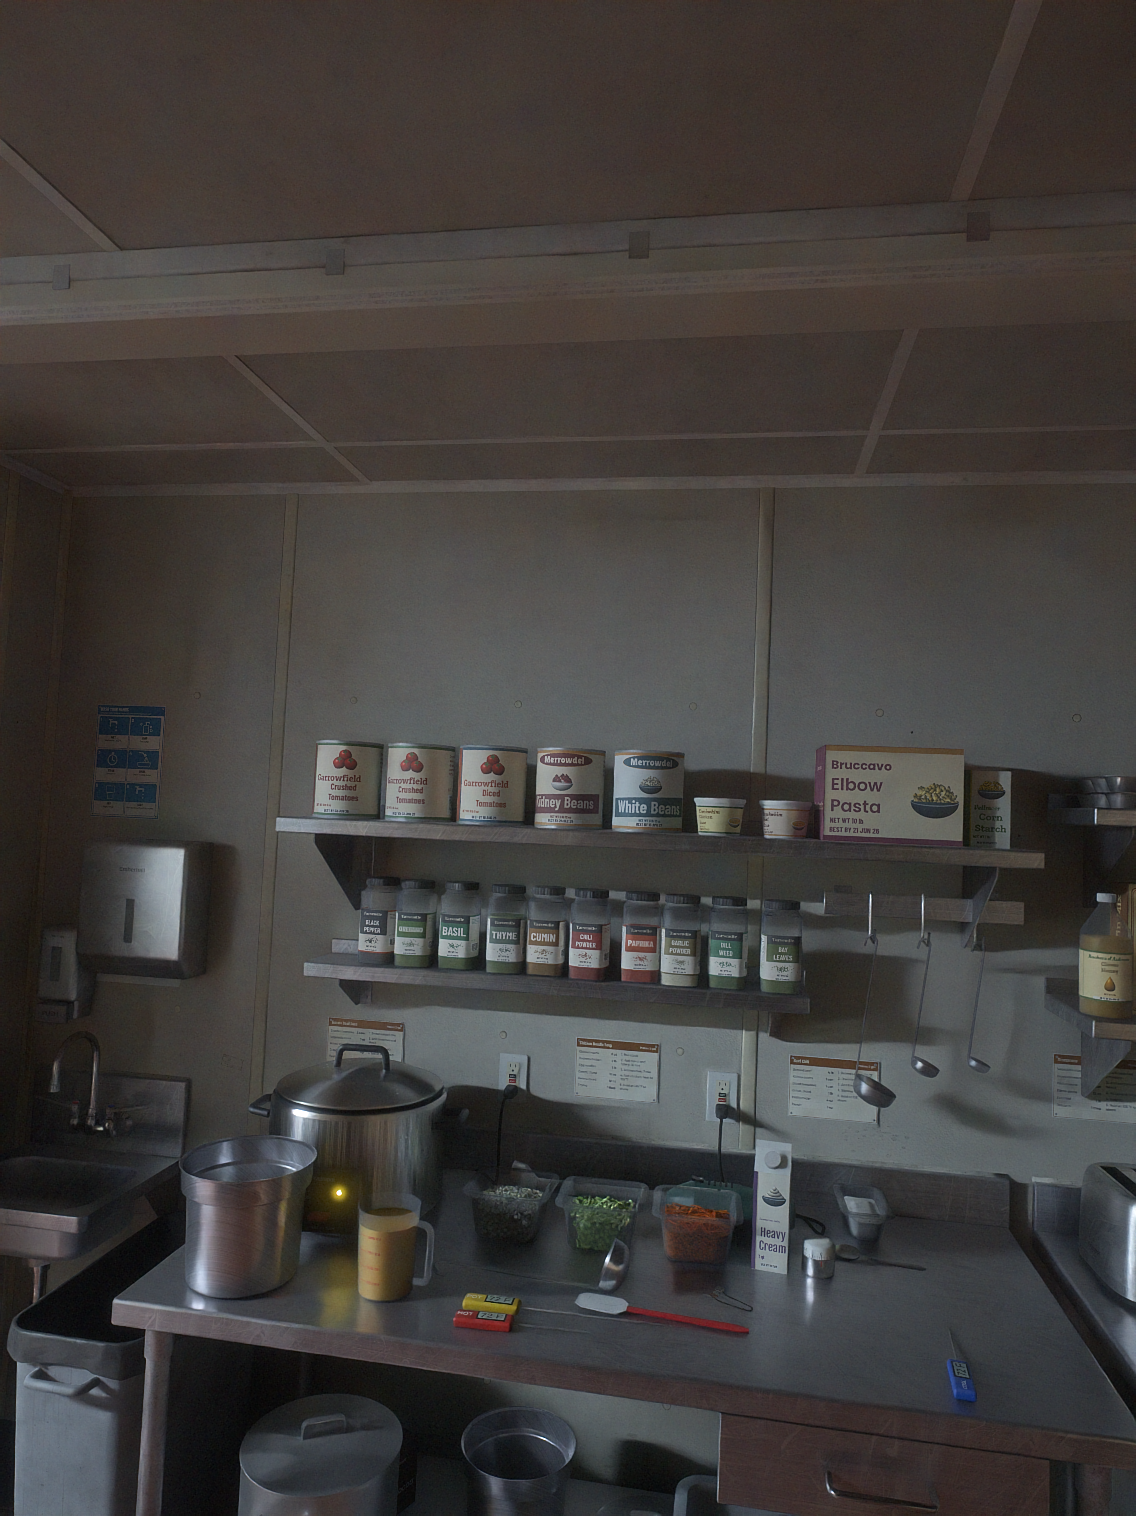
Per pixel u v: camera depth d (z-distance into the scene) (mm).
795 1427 1473
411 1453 2110
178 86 1124
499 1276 1793
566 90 1104
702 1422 2211
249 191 1313
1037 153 1174
